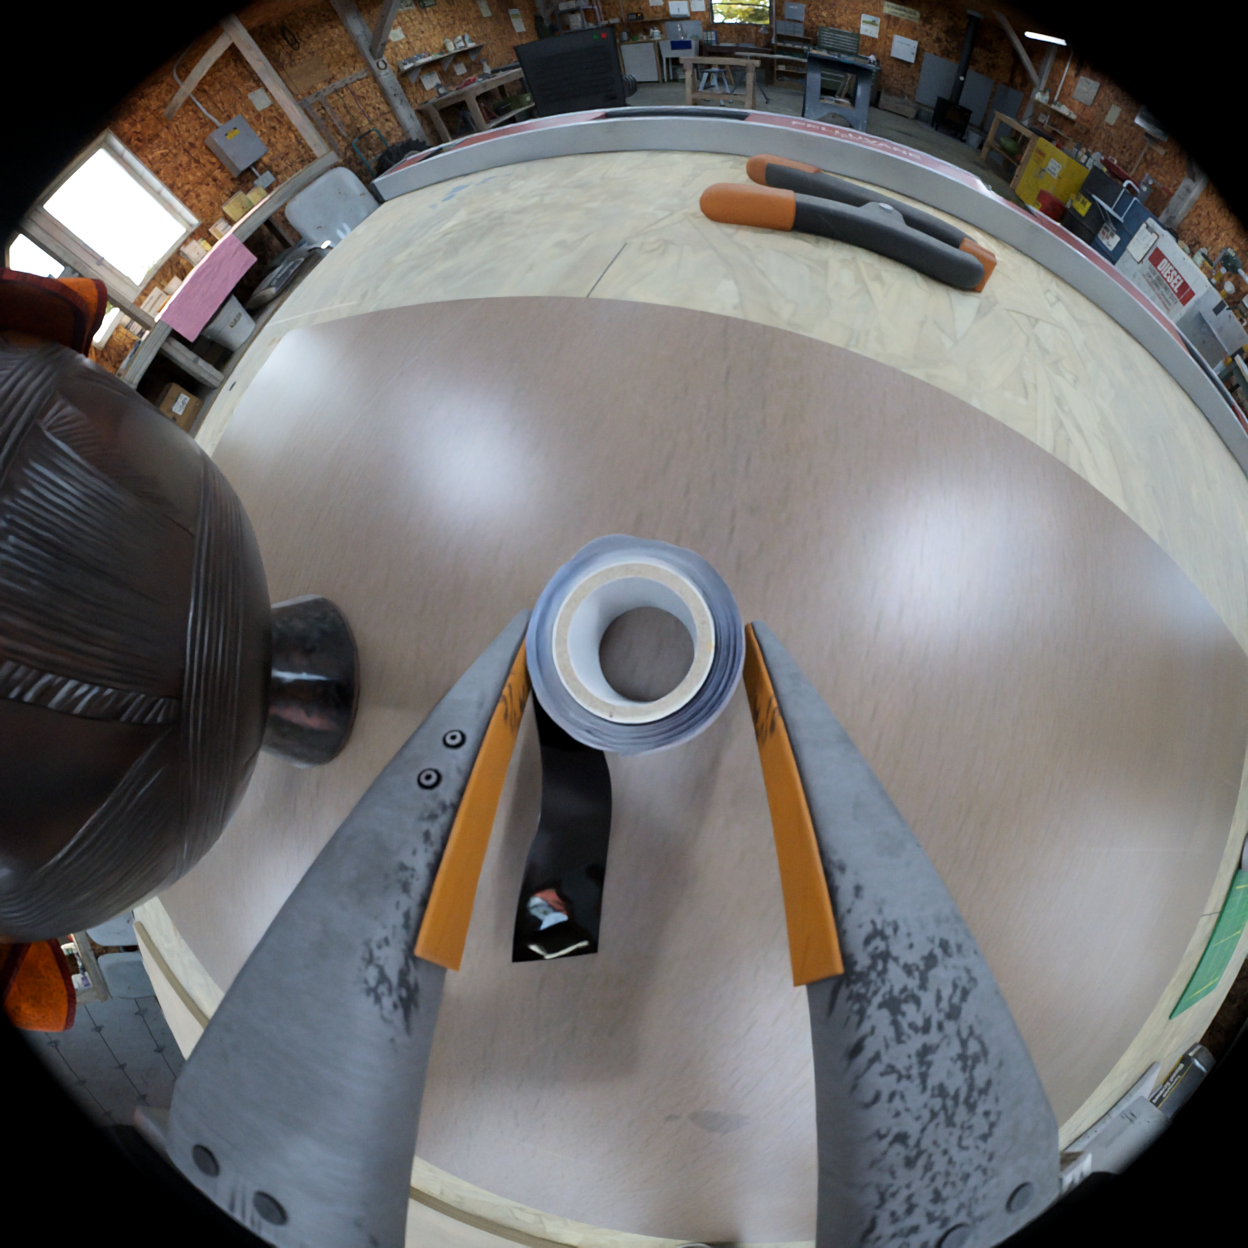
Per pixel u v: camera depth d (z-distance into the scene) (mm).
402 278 165
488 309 141
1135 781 69
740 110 134
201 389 1195
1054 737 83
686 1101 78
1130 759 72
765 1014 83
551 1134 79
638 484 115
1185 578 72
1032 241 99
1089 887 67
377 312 158
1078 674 84
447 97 1243
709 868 95
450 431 129
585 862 94
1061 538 91
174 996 103
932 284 117
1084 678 83
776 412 113
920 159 106
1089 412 95
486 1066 89
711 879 94
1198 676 64
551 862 87
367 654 119
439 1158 75
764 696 76
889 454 106
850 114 1349
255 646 63
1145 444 86
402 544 124
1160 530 80
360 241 201
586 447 119
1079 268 87
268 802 118
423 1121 83
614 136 158
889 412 108
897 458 105
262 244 1222
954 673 93
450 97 1270
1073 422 97
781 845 57
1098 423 94
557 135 160
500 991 95
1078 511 91
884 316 116
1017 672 89
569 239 148
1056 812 78
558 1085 85
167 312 611
